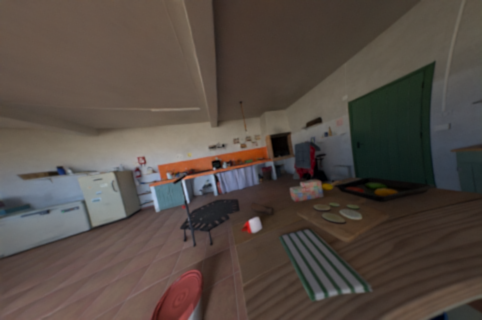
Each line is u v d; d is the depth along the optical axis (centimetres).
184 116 370.4
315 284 33.1
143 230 262.6
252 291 35.0
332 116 312.2
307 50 211.4
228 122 481.3
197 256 156.9
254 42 175.2
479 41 175.0
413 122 209.4
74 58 175.5
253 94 312.3
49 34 153.8
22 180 336.0
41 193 360.6
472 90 177.9
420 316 31.7
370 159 259.9
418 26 202.3
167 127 422.6
